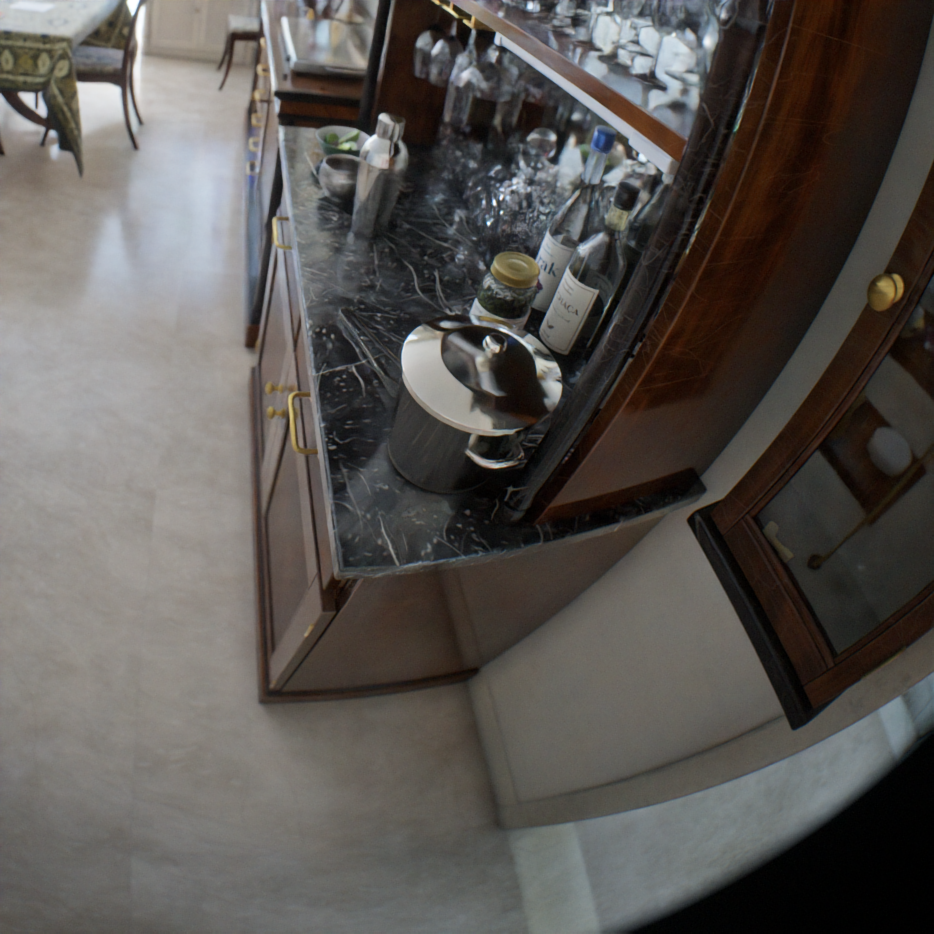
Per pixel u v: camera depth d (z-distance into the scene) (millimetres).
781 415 409
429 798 459
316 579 570
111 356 1751
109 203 2654
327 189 1124
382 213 996
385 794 482
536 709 532
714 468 478
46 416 1451
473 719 654
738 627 301
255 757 582
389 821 409
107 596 942
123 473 1318
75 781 451
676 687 319
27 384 1551
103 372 1675
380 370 686
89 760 512
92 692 684
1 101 3548
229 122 3747
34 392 1528
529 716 535
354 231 1030
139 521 1176
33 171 2807
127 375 1683
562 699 495
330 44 1896
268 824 411
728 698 233
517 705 583
